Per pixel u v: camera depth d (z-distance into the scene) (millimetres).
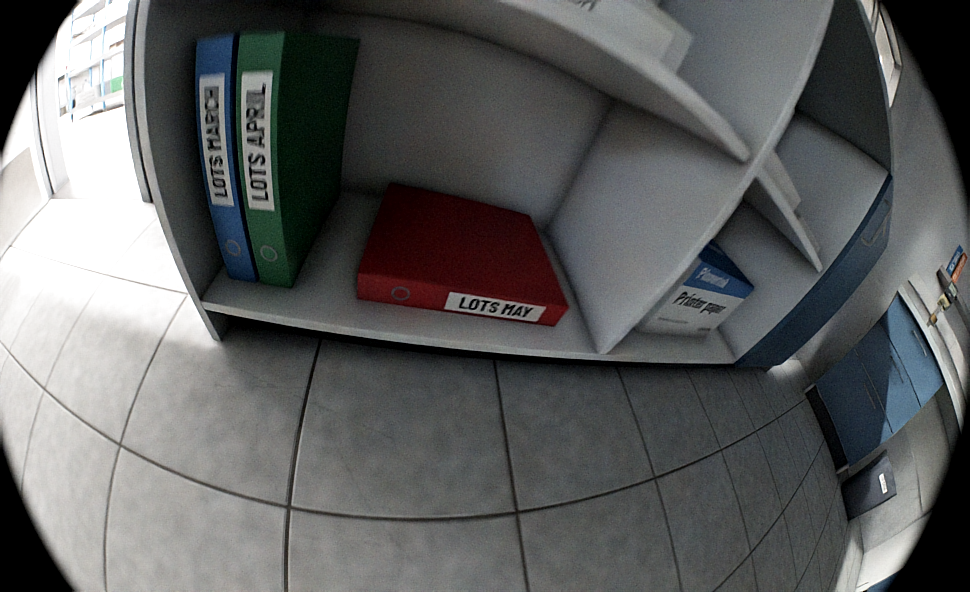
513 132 518
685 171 312
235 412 287
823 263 388
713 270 433
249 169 221
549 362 536
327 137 358
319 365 388
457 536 288
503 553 284
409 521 285
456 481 341
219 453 242
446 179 582
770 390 800
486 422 417
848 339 890
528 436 421
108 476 113
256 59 147
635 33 198
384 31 346
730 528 351
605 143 491
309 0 187
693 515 370
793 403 819
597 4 180
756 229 602
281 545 206
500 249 484
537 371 518
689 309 518
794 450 588
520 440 412
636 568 288
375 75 404
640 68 163
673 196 335
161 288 334
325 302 355
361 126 472
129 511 110
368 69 393
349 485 292
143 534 105
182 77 128
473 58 404
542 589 254
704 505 389
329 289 372
